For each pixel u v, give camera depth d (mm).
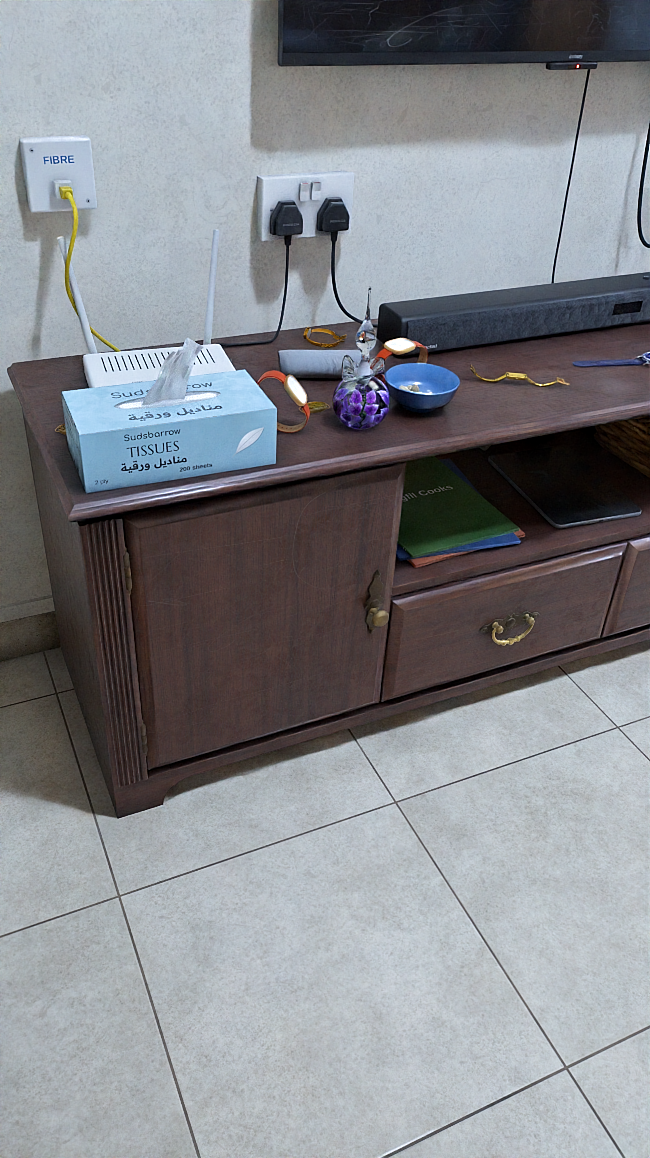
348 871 1293
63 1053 1073
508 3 1293
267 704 1341
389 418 1233
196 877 1274
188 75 1230
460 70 1382
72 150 1202
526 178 1532
